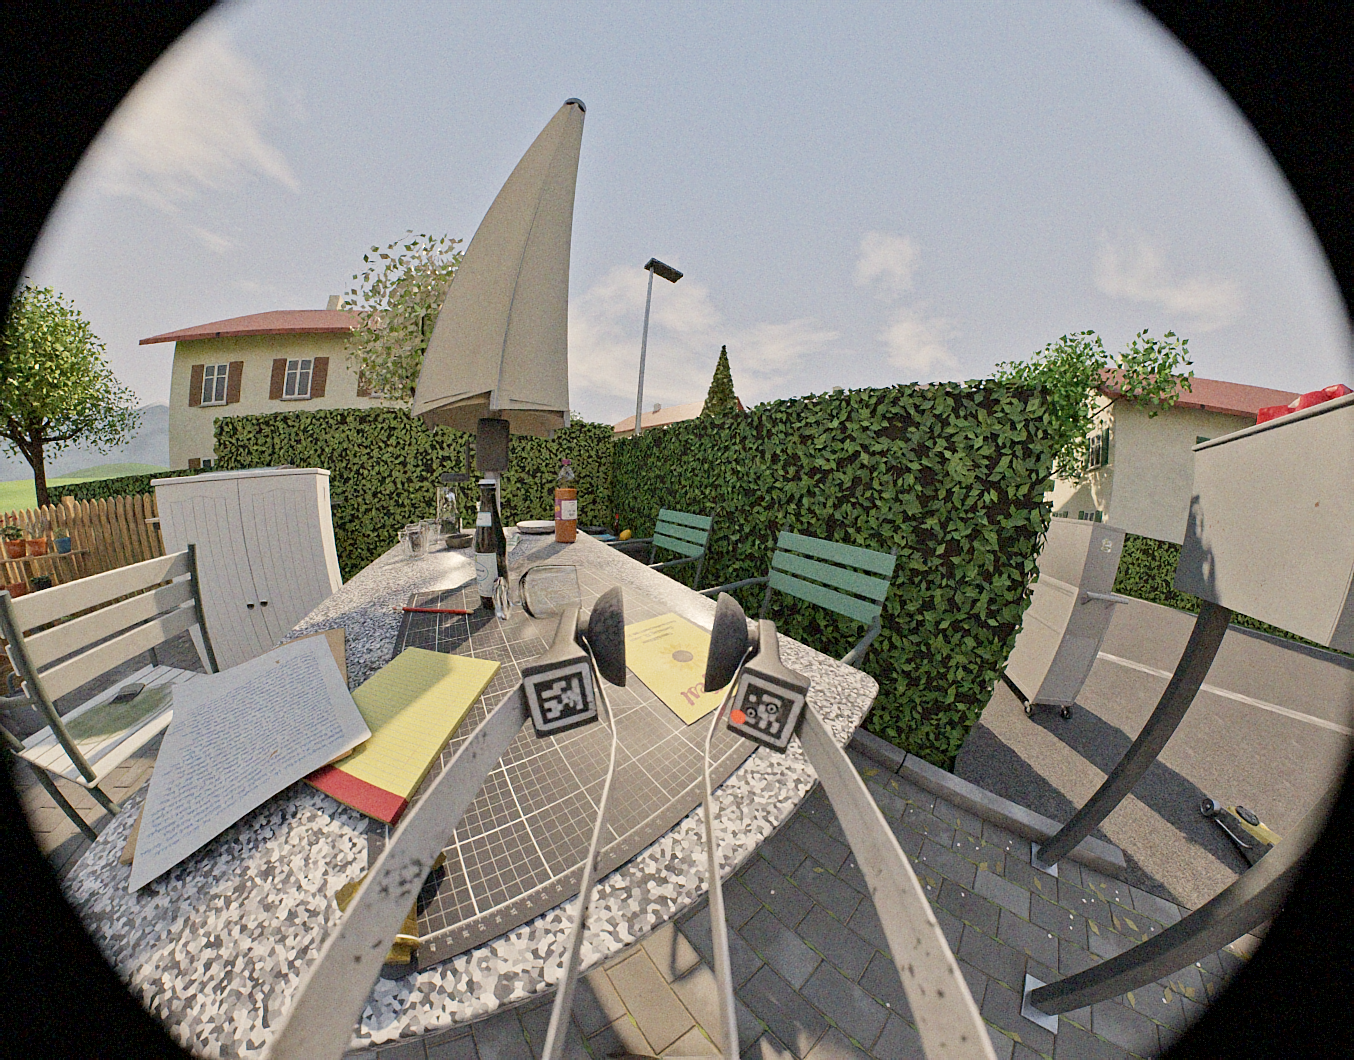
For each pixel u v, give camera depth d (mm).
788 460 1202
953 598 688
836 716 246
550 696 64
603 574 675
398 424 1498
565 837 121
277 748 71
